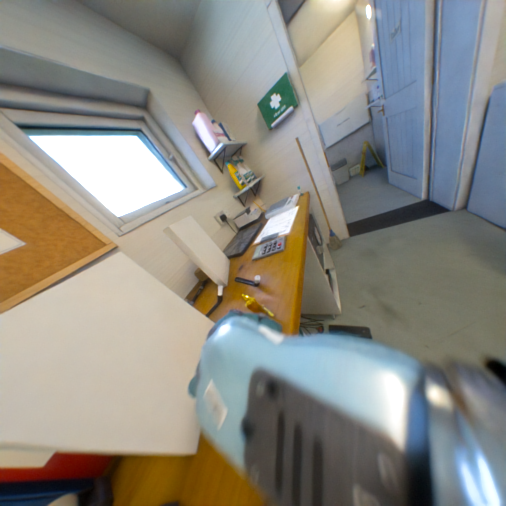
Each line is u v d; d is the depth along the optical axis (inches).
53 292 5.81
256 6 30.41
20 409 3.97
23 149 17.61
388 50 44.51
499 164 28.75
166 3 29.19
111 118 28.16
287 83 35.19
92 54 22.66
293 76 35.71
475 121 30.35
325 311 38.04
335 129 101.29
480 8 22.65
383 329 31.30
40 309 5.28
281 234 23.38
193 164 39.89
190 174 40.87
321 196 54.79
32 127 19.71
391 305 33.91
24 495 6.72
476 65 26.16
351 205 82.10
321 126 102.86
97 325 6.53
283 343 2.00
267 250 20.62
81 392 5.11
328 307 36.24
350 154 110.74
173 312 10.66
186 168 40.15
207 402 2.09
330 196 53.17
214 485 5.85
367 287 40.84
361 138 102.12
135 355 7.21
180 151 38.45
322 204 51.95
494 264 28.23
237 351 2.04
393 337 29.26
